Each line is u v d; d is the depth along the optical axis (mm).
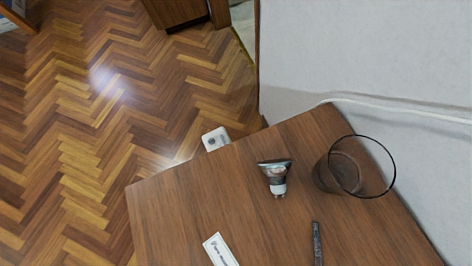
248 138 336
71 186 1061
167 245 283
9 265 936
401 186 300
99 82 1312
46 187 1067
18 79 1364
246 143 333
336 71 337
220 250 276
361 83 293
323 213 287
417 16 189
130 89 1276
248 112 1163
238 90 1224
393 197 289
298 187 302
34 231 987
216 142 833
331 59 337
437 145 221
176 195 308
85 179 1071
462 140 195
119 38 1454
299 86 500
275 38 521
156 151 1107
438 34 179
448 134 205
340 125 335
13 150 1162
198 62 1326
